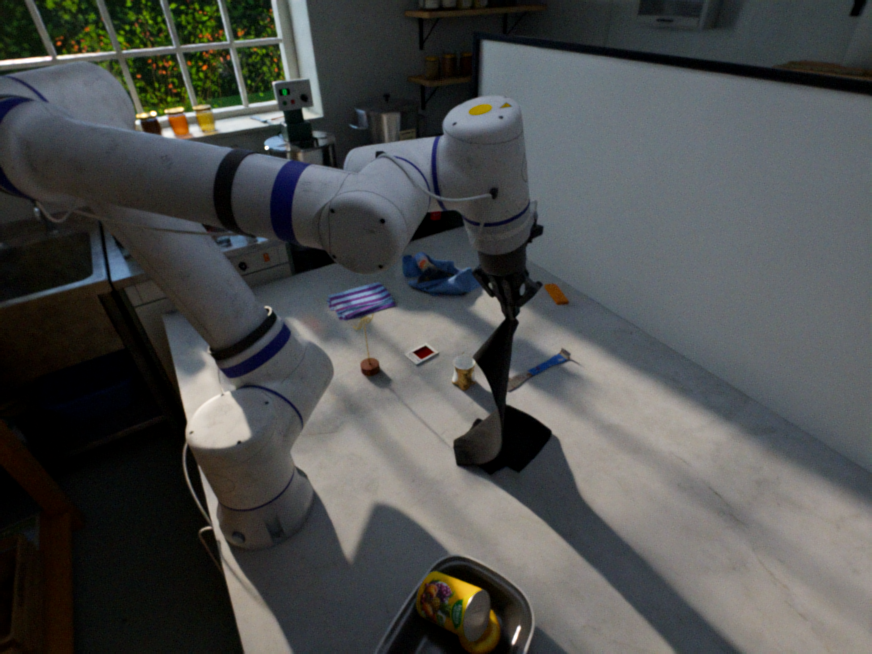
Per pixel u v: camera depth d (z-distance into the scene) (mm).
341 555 919
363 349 1426
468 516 980
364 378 1323
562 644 788
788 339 1099
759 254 1092
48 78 676
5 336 1483
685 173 1182
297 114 1964
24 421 1940
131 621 1503
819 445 1103
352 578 884
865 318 953
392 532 955
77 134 563
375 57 2242
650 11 1931
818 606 824
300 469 1024
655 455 1092
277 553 925
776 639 785
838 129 890
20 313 1469
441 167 604
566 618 820
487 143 558
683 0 1767
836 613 814
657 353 1382
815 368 1068
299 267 2219
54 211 1868
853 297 960
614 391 1261
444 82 2263
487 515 981
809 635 788
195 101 2149
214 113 2204
